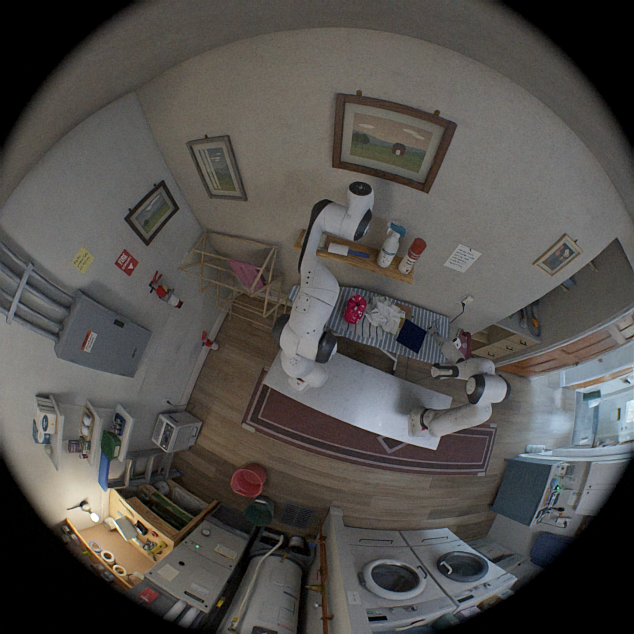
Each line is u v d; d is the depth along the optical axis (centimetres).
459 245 78.6
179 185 100.8
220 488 136.0
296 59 32.8
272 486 142.5
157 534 46.7
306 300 50.9
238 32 17.7
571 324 80.1
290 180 82.2
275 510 129.3
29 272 22.5
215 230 138.6
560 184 27.7
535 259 59.3
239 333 212.7
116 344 79.1
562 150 18.4
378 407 110.2
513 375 183.4
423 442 98.3
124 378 94.2
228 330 213.9
